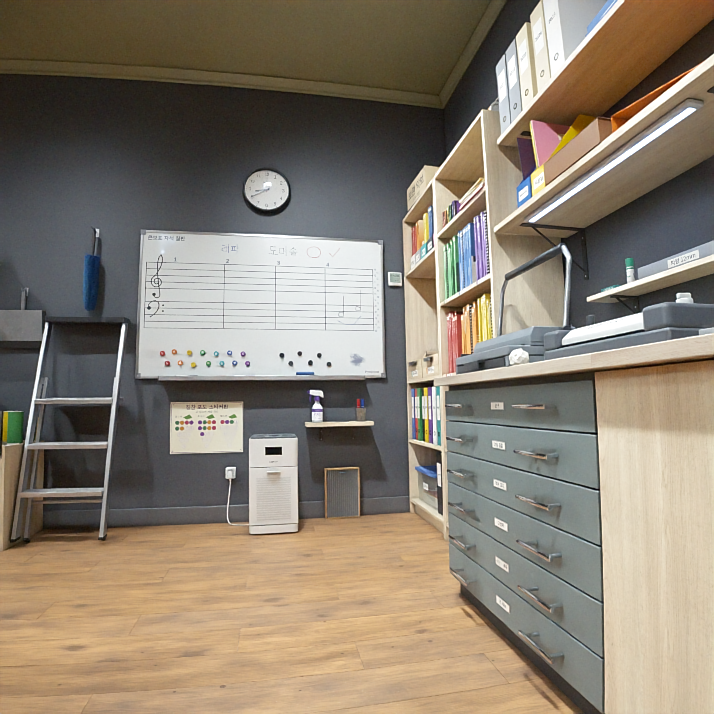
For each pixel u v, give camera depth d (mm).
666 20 1159
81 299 2595
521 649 1192
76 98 2694
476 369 1458
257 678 1097
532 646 995
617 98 1502
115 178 2695
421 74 2898
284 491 2402
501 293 1704
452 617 1413
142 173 2729
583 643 888
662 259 1358
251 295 2764
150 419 2605
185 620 1405
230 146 2847
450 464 1605
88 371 2566
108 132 2713
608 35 1225
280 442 2424
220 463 2654
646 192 1405
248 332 2740
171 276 2686
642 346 711
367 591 1632
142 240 2671
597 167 1233
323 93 2986
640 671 738
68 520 2458
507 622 1192
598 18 1248
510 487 1194
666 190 1335
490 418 1311
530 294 1788
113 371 2592
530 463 1101
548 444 1029
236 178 2835
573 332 1104
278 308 2787
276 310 2784
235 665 1154
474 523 1407
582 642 891
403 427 2880
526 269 1544
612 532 821
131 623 1376
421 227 2814
